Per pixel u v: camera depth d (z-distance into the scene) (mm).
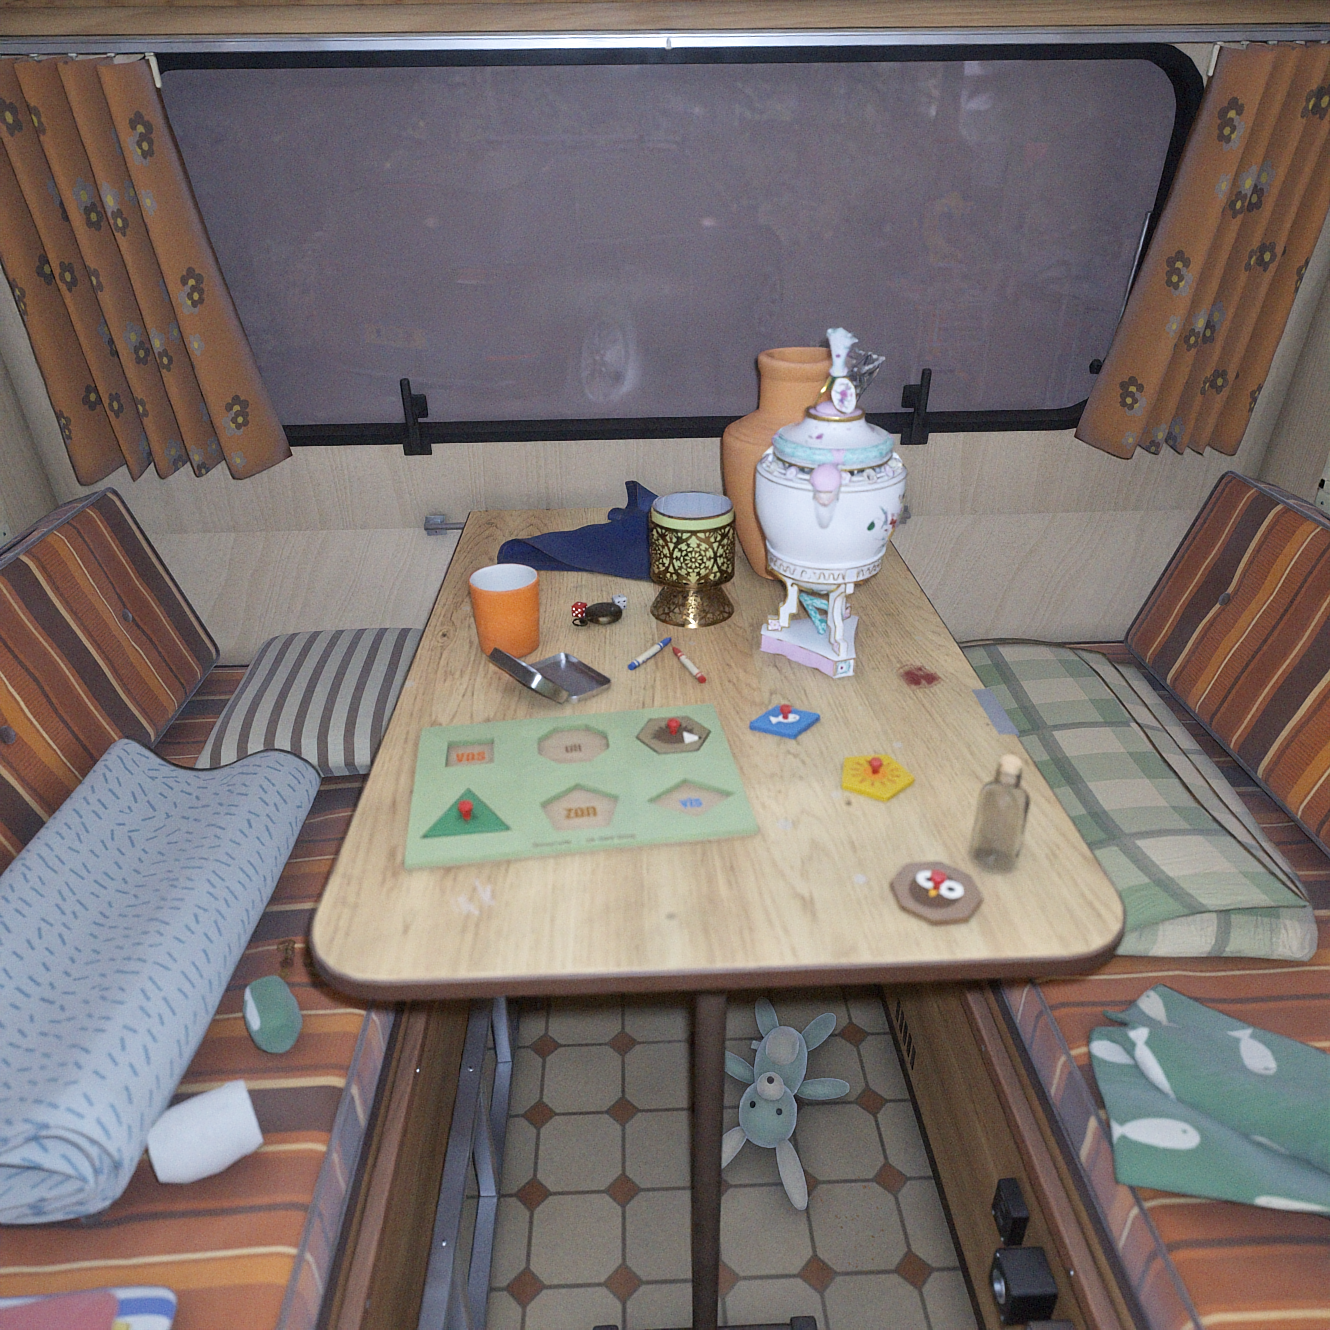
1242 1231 786
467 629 1216
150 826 1144
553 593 1306
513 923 768
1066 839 850
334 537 1649
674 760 944
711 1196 1040
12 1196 795
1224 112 1242
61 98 1194
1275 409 1593
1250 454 1635
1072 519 1684
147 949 923
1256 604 1343
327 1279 834
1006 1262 979
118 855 1092
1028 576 1699
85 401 1411
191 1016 894
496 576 1168
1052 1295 955
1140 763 1247
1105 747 1280
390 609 1673
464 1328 1110
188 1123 812
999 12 1253
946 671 1111
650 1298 1247
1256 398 1450
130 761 1198
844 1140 1437
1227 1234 784
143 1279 769
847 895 792
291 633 1557
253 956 1061
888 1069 1544
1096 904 780
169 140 1250
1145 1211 803
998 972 736
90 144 1188
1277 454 1604
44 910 987
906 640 1178
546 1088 1521
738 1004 1661
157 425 1425
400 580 1665
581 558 1392
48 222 1251
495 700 1066
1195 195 1303
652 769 931
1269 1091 824
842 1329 1213
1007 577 1698
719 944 746
